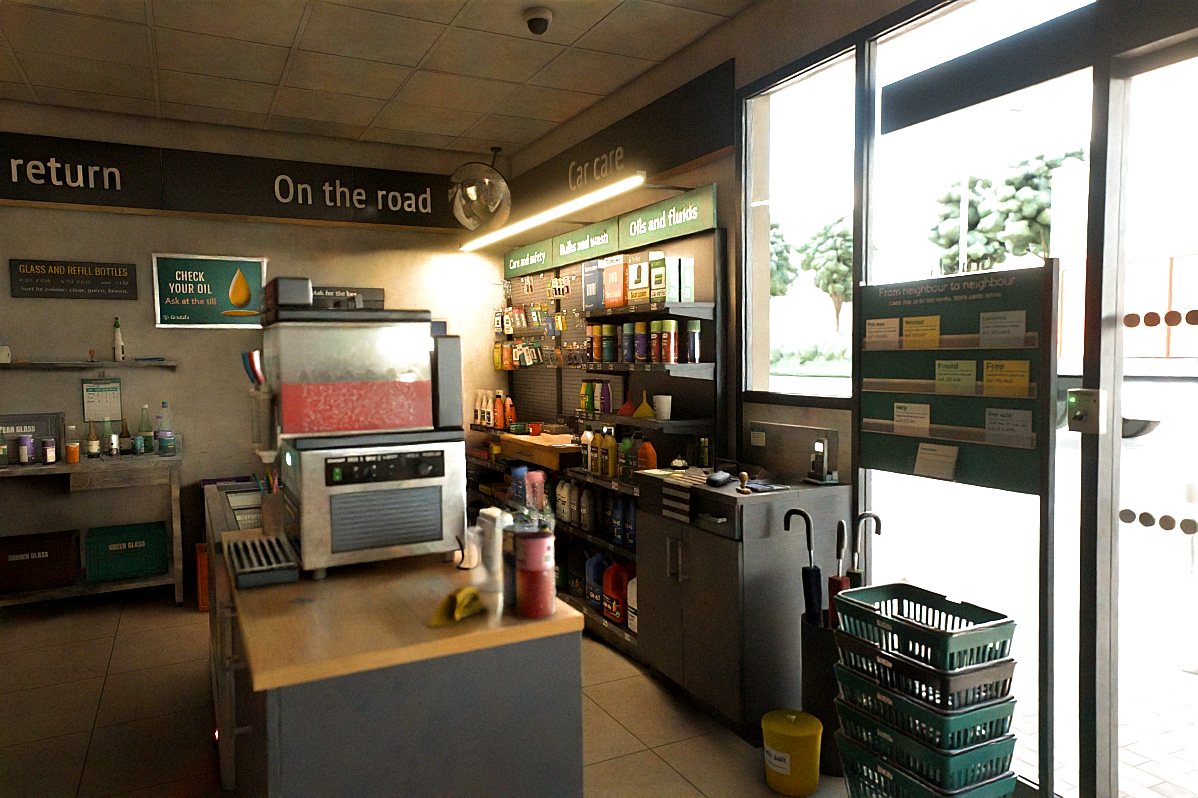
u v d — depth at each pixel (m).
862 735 2.505
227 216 5.301
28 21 3.689
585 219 5.074
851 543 3.124
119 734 3.185
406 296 5.860
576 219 5.188
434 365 2.048
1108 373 2.297
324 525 1.941
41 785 2.830
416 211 5.847
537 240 5.765
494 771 1.604
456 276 6.017
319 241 5.580
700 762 2.869
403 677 1.514
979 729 2.293
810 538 2.861
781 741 2.643
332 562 1.953
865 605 2.457
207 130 5.252
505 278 6.146
